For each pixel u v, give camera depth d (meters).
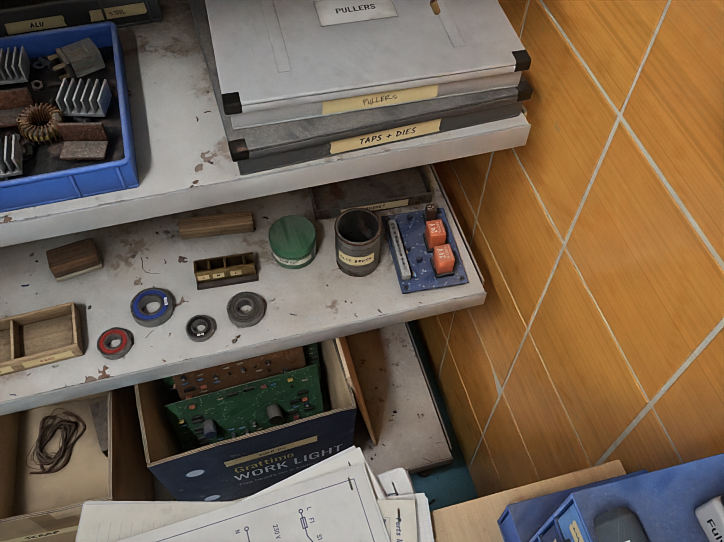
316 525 0.609
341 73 0.610
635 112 0.617
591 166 0.711
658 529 0.436
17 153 0.604
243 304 0.891
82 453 1.289
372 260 0.899
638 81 0.603
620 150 0.653
